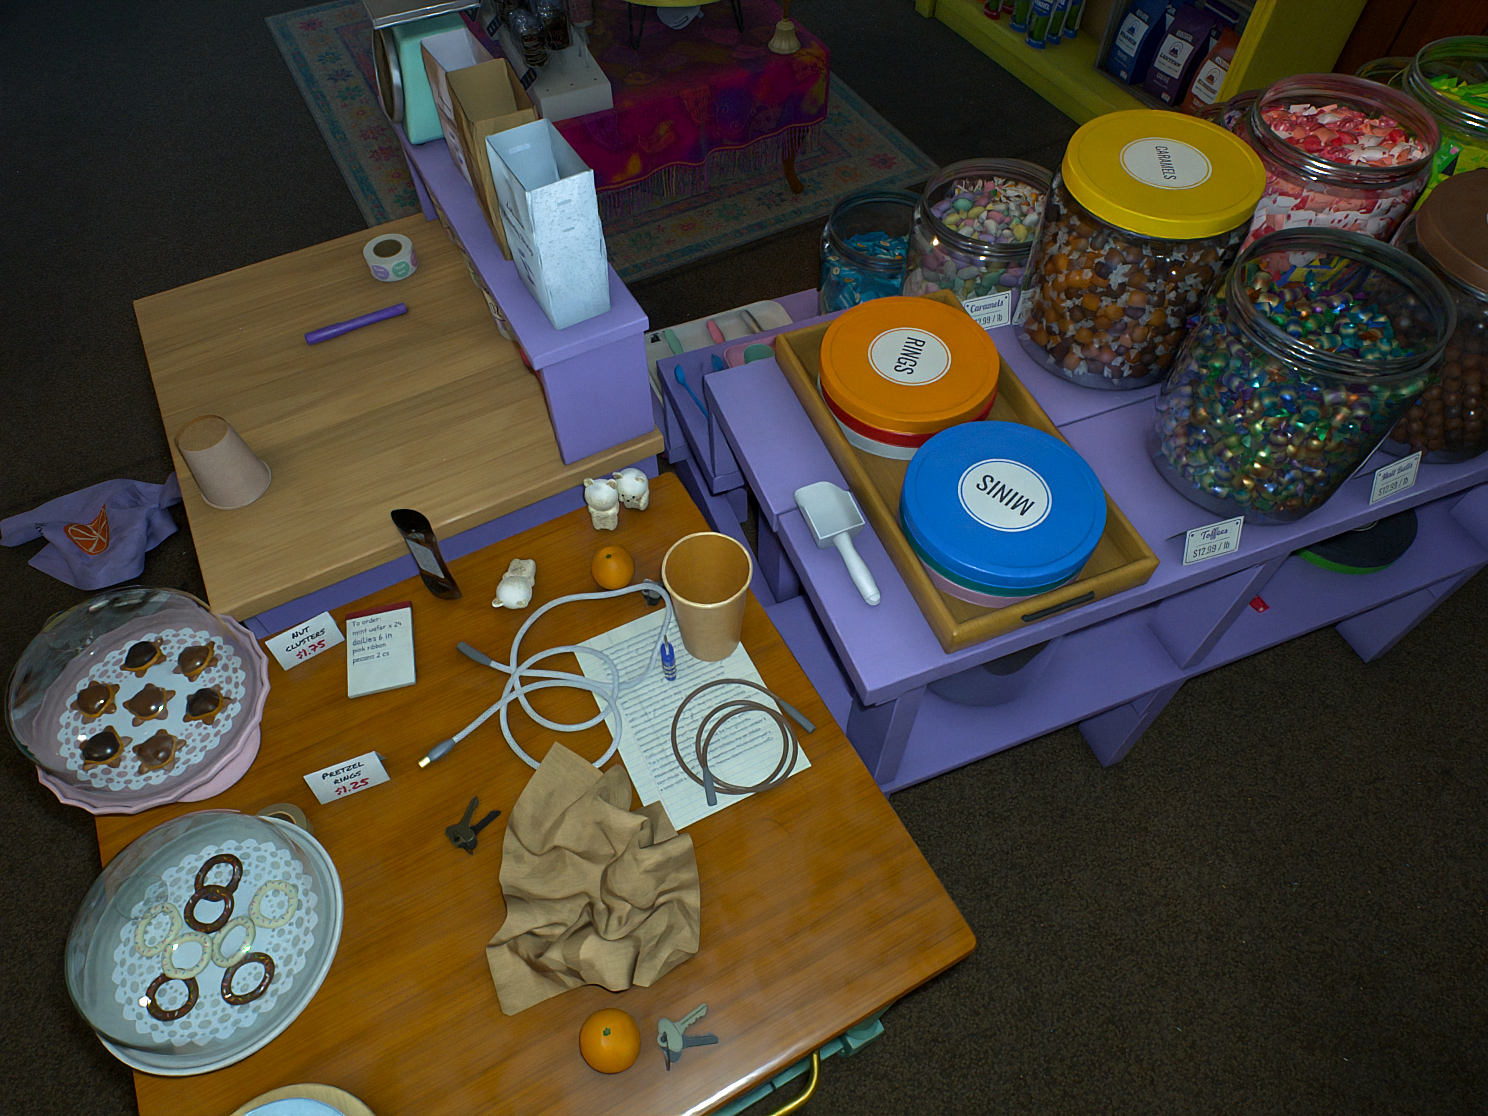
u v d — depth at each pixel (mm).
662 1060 812
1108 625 1490
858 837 920
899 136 2922
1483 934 1582
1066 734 1794
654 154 2394
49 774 854
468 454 1153
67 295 2546
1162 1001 1529
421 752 975
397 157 2886
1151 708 1508
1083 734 1788
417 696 1012
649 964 839
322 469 1141
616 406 1106
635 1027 797
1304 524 1093
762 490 1131
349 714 1000
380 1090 801
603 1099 796
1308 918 1600
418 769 965
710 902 887
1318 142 1154
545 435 1169
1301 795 1722
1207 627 1353
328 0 3469
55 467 2200
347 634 1049
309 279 1343
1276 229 1156
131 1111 1456
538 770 907
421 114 1170
